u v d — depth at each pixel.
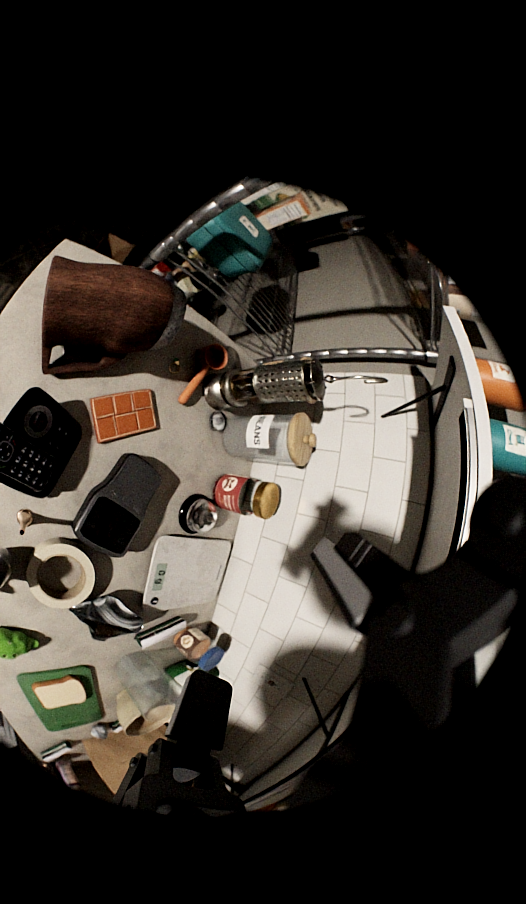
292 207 0.154
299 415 0.351
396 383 0.310
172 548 0.403
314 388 0.264
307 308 0.480
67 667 0.273
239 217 0.156
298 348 0.503
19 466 0.170
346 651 0.318
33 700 0.195
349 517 0.379
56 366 0.194
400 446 0.312
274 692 0.390
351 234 0.293
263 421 0.392
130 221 0.555
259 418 0.404
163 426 0.359
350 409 0.392
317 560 0.053
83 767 0.250
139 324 0.180
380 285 0.290
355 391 0.382
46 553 0.231
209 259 0.234
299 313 0.501
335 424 0.417
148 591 0.379
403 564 0.284
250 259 0.217
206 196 0.703
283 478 0.495
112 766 0.224
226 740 0.431
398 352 0.271
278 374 0.290
